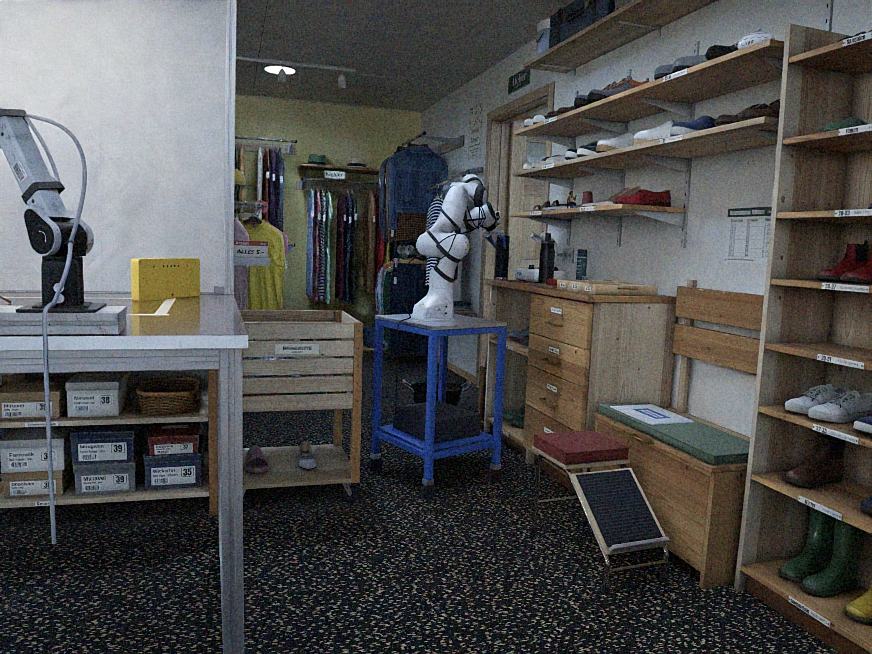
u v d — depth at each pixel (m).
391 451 3.515
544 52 3.560
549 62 3.684
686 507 2.241
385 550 2.366
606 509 2.224
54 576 2.067
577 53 3.490
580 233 3.745
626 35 3.158
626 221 3.308
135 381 2.947
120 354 1.197
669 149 2.605
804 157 2.013
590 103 3.025
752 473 2.105
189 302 1.840
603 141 2.948
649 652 1.800
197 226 2.121
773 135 2.134
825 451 2.024
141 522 2.503
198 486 2.617
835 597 1.939
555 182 3.792
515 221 5.116
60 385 2.510
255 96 6.368
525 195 5.120
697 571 2.281
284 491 2.888
